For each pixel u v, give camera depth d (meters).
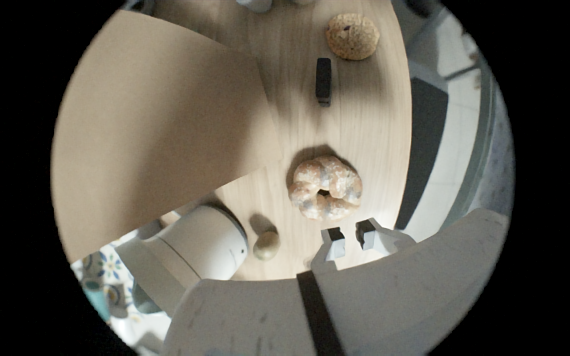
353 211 0.171
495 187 0.108
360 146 0.171
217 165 0.111
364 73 0.145
